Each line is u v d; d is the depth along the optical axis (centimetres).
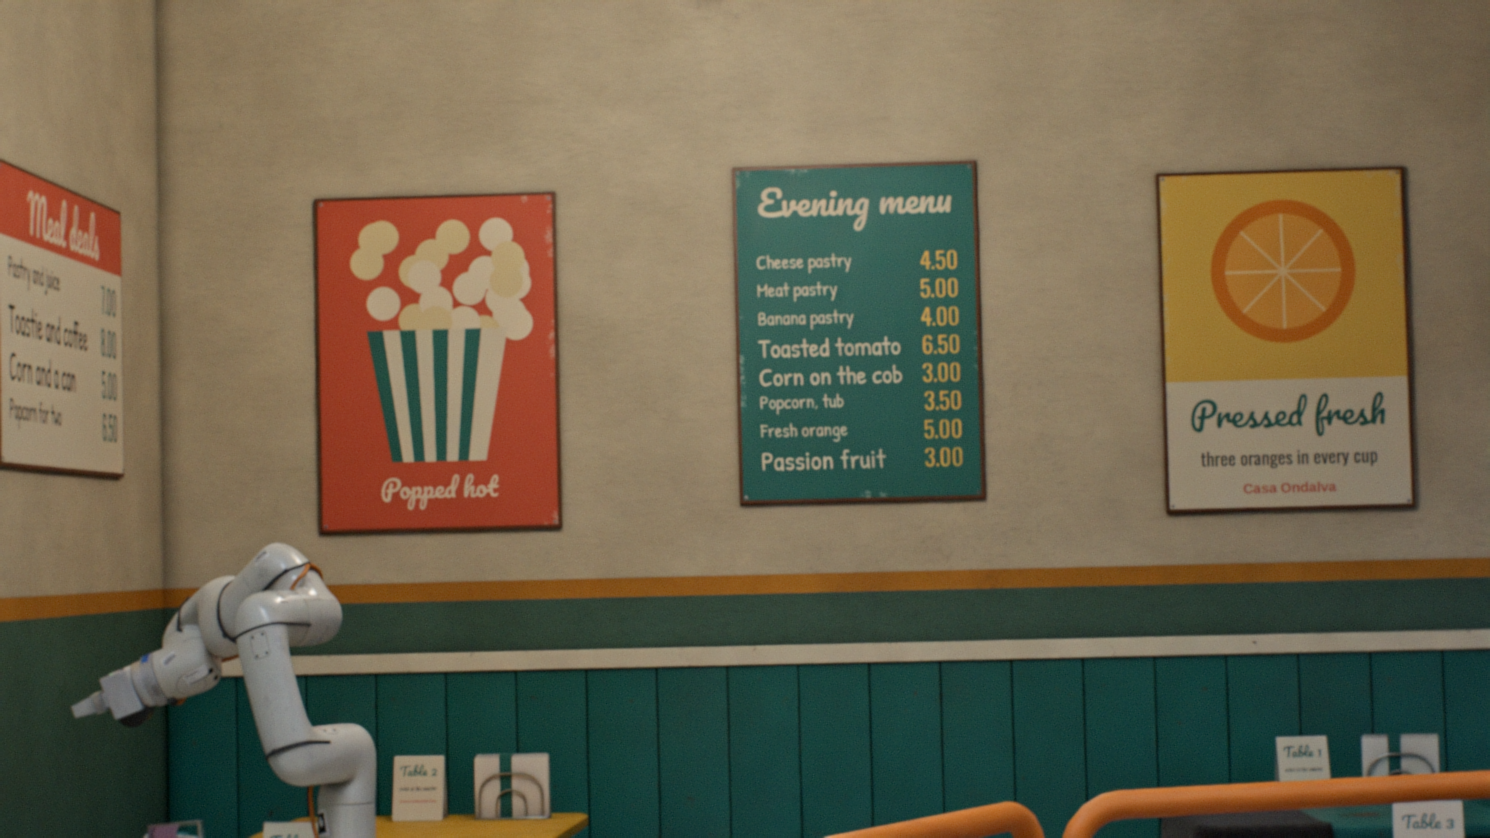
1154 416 584.9
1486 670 577.9
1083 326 586.5
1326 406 582.0
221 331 595.0
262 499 592.8
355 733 386.5
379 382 591.6
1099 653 581.0
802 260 588.7
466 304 591.6
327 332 592.7
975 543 585.3
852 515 586.8
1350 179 584.1
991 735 582.0
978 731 582.2
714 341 590.0
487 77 595.0
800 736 584.0
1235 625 581.8
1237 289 584.1
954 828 283.8
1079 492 584.8
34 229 502.4
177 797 589.4
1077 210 587.7
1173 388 583.7
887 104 590.7
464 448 590.1
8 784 482.6
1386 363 581.9
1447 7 586.1
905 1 591.6
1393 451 580.9
